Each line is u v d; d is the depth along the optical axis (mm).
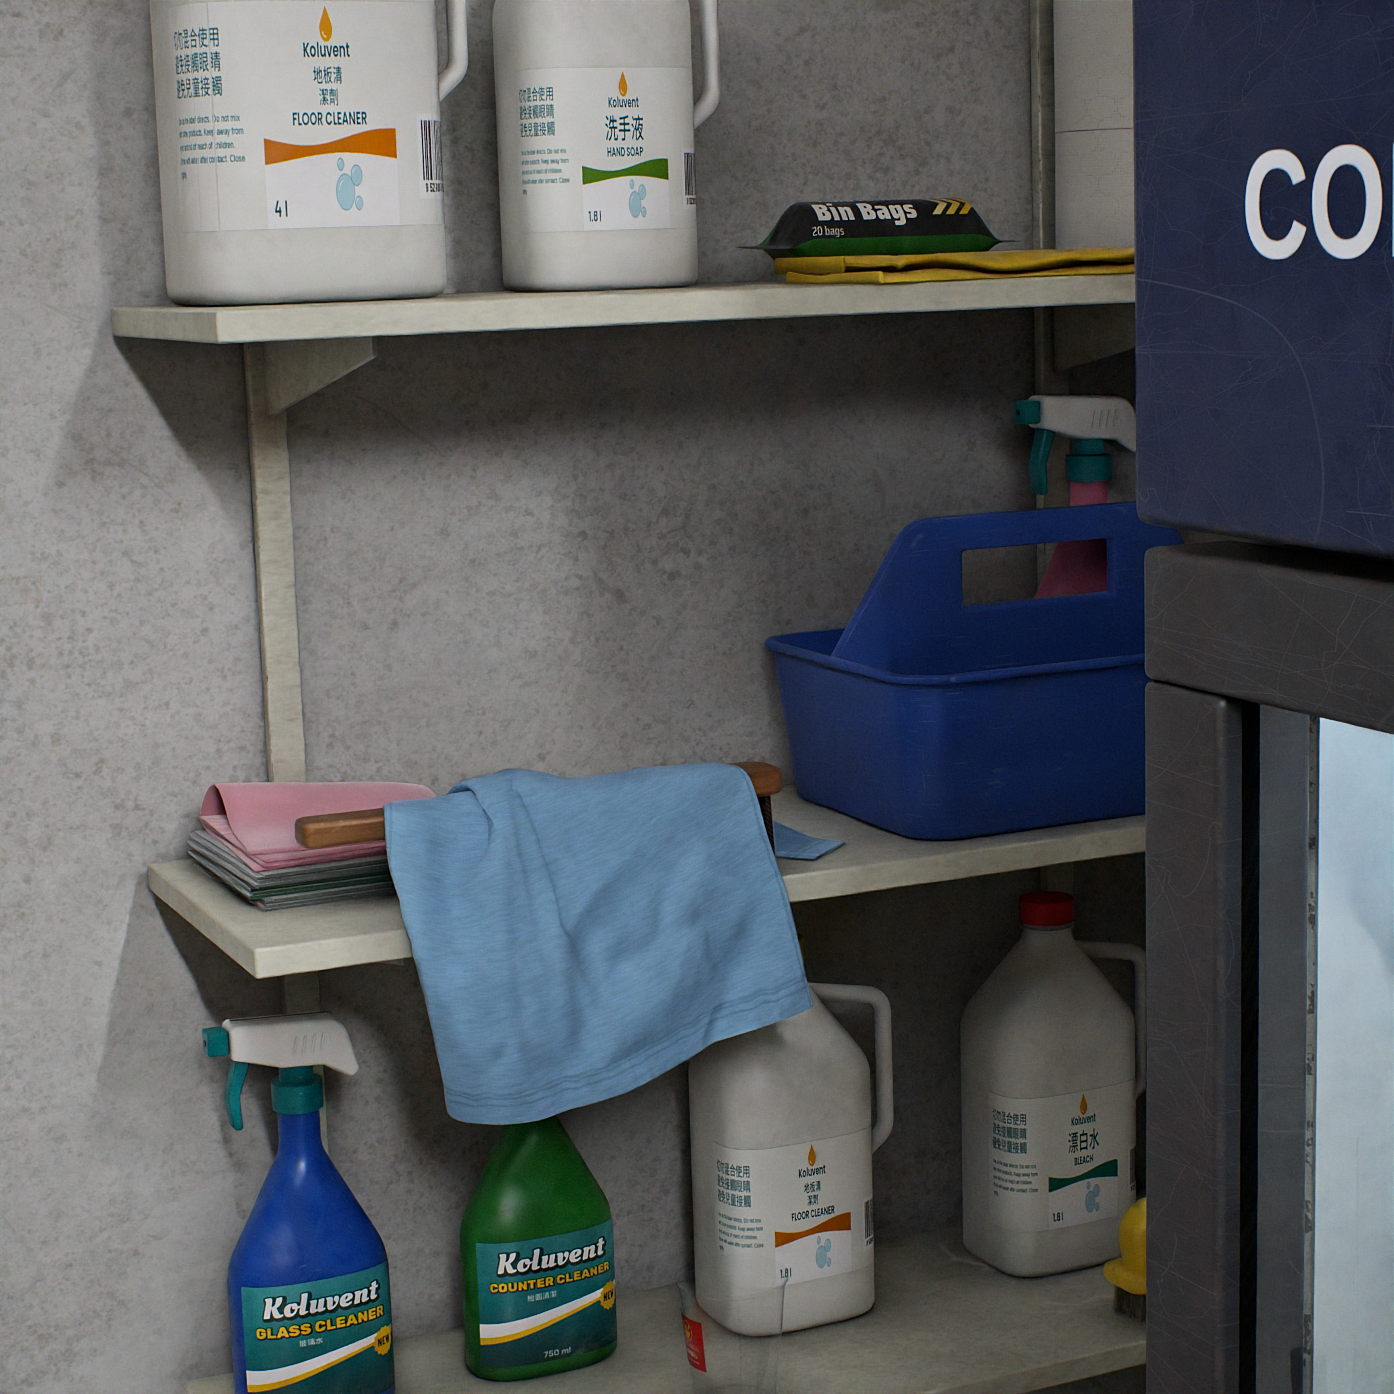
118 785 1783
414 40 1618
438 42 1803
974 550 2031
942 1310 1925
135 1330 1839
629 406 1897
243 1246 1749
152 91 1729
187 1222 1844
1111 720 1800
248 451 1788
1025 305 1706
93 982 1794
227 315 1495
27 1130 1789
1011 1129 1957
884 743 1782
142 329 1649
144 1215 1831
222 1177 1851
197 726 1799
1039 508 1883
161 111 1636
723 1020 1686
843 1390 1796
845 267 1693
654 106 1713
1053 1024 1950
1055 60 1942
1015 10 1982
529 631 1889
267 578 1791
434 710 1868
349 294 1620
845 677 1814
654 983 1647
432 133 1637
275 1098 1746
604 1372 1837
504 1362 1819
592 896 1630
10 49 1688
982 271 1761
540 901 1612
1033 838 1773
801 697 1882
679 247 1737
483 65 1818
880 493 1990
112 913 1793
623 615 1918
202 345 1765
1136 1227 1882
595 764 1925
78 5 1702
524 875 1610
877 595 1830
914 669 1850
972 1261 2015
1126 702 1801
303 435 1802
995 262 1748
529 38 1689
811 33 1916
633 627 1922
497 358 1852
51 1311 1813
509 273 1751
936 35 1957
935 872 1736
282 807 1745
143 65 1724
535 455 1873
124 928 1798
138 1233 1831
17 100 1694
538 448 1873
